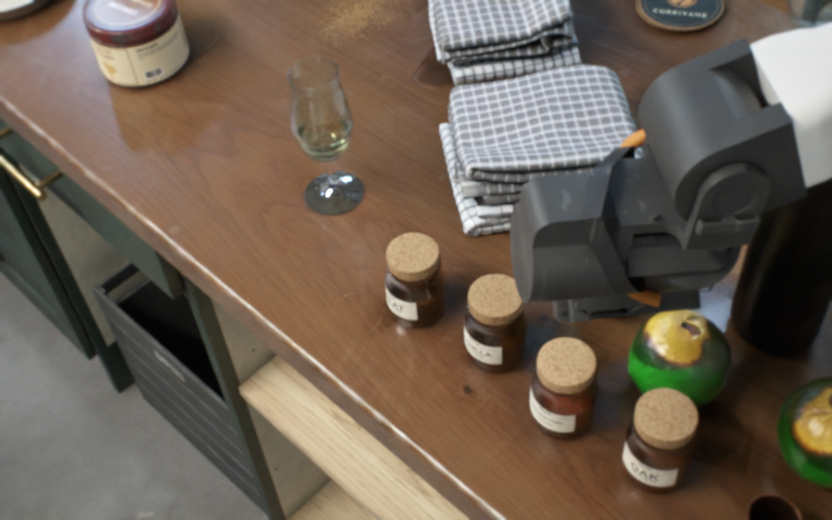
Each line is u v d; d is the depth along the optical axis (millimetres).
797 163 505
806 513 756
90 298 1833
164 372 1740
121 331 1793
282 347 908
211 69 1150
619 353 861
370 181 1015
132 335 1748
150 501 1866
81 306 1828
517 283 594
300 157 1045
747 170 495
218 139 1072
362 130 1066
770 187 505
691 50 1115
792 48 510
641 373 791
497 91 996
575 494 779
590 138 938
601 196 539
